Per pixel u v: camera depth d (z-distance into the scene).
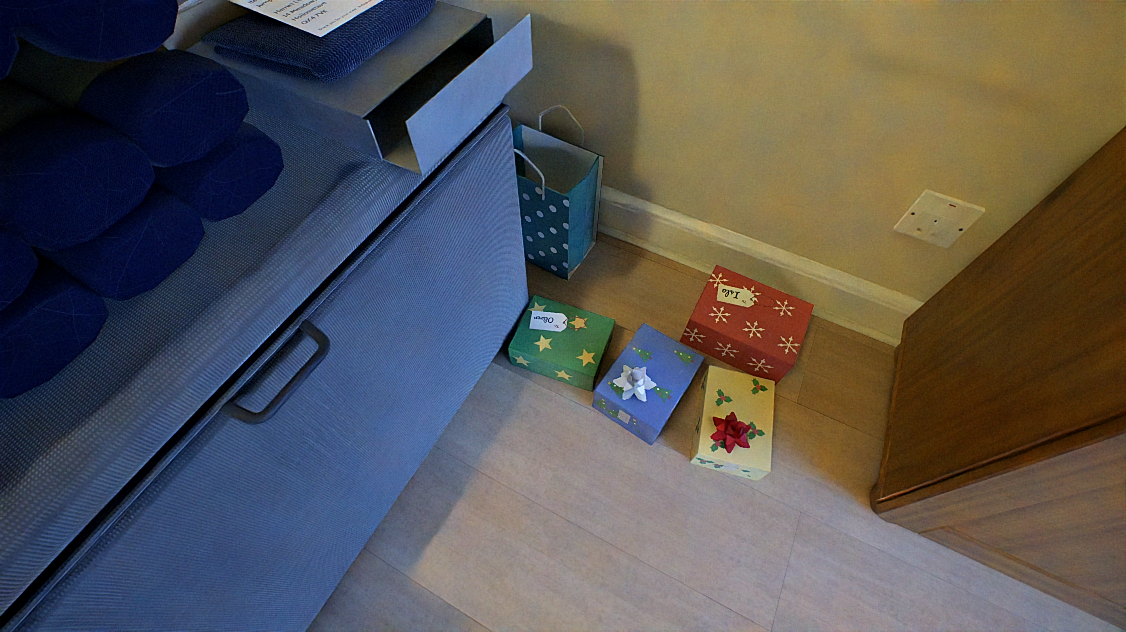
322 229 0.405
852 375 0.937
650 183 0.984
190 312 0.351
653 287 1.049
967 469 0.568
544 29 0.829
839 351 0.966
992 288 0.672
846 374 0.939
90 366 0.327
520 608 0.729
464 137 0.527
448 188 0.539
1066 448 0.445
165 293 0.360
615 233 1.123
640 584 0.746
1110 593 0.597
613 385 0.840
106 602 0.354
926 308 0.845
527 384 0.927
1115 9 0.490
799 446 0.863
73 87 0.326
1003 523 0.592
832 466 0.843
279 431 0.453
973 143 0.652
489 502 0.812
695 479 0.832
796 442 0.867
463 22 0.485
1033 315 0.565
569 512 0.803
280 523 0.514
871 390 0.920
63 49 0.262
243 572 0.490
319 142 0.453
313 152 0.445
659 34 0.744
